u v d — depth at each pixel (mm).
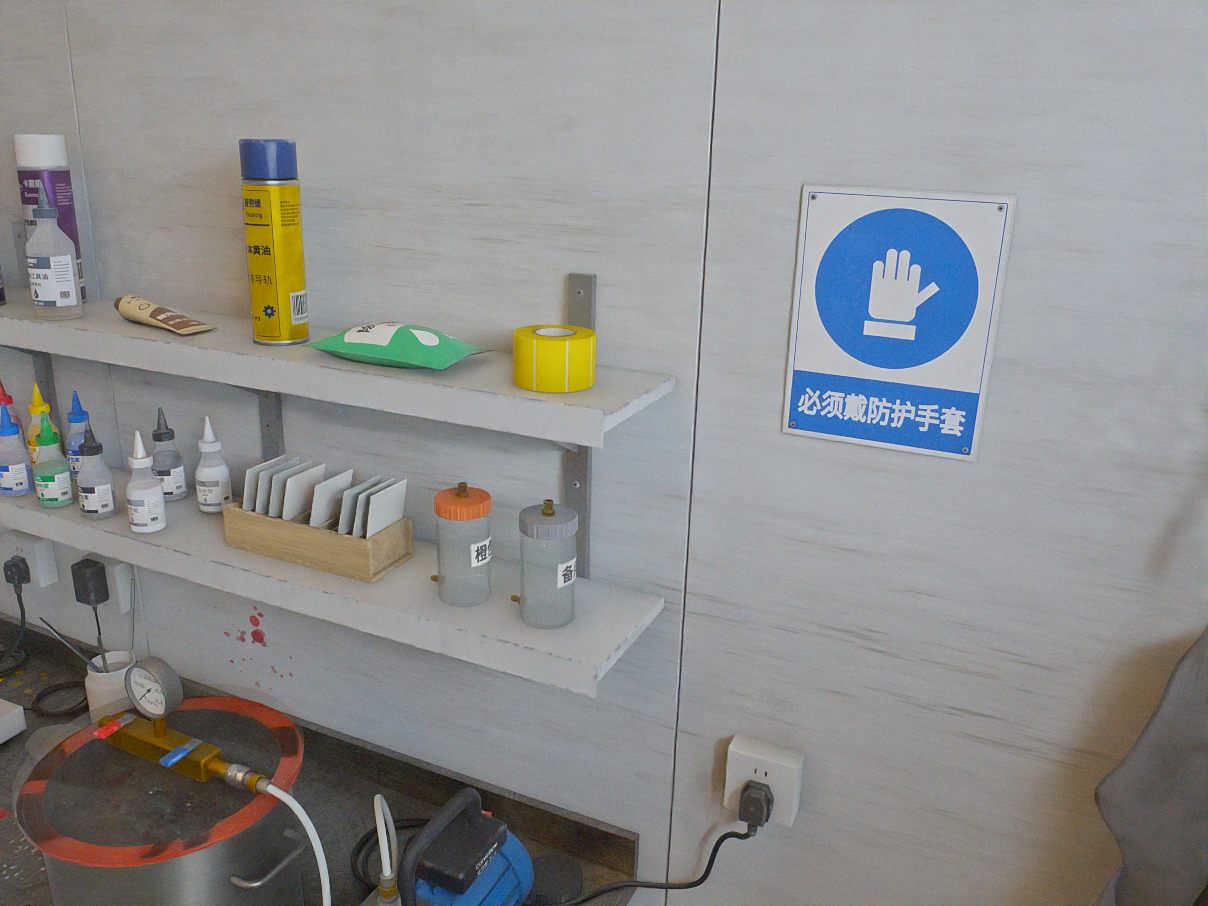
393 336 1033
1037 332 900
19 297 1393
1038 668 986
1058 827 1024
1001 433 938
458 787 1363
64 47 1318
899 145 905
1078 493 923
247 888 969
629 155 1020
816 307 978
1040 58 837
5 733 1480
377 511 1141
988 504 962
